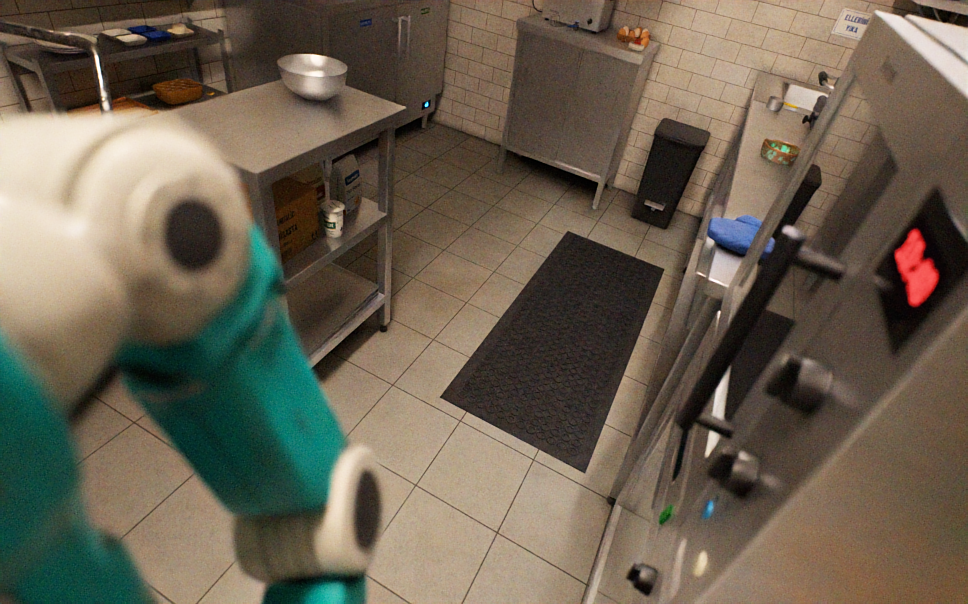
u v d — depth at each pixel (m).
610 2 2.903
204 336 0.220
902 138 0.446
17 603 0.164
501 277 2.577
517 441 1.839
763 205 1.474
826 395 0.384
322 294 1.909
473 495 1.652
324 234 1.642
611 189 3.564
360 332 2.127
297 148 1.284
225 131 1.292
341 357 2.007
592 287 2.625
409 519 1.559
